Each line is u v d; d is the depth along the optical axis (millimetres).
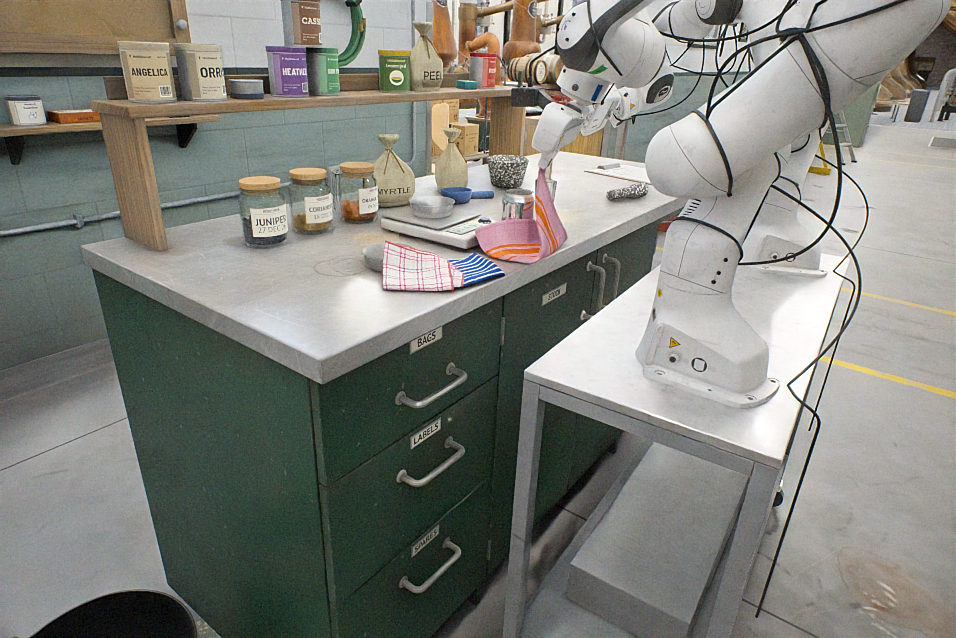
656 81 1743
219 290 969
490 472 1312
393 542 1078
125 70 1057
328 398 841
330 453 876
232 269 1059
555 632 1192
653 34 930
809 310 1221
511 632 1180
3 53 1968
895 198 6292
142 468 1359
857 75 674
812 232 4910
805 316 1191
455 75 1836
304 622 1083
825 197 6201
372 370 900
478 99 7859
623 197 1679
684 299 903
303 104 1284
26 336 2249
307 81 1321
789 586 1594
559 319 1379
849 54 661
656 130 4804
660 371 945
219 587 1296
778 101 726
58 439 2046
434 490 1142
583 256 1389
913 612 1534
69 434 2074
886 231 5031
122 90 1115
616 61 917
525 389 960
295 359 808
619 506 1385
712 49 5325
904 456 2144
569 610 1241
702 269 877
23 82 2031
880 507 1893
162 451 1249
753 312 1200
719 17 1370
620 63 921
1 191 2066
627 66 928
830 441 2212
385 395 942
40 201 2165
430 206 1258
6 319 2182
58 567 1559
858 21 644
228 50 2562
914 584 1617
